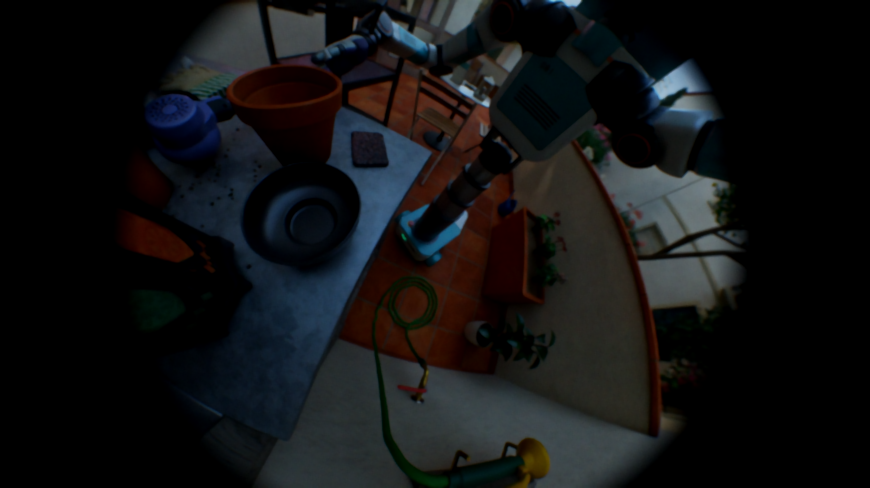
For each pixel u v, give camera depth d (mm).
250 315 117
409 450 189
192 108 76
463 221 1173
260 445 64
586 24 106
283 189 153
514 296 981
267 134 116
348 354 569
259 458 54
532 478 122
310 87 148
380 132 290
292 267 155
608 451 162
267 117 95
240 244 133
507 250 1218
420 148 319
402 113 1775
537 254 1139
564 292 841
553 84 203
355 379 397
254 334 112
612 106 151
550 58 177
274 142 129
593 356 515
